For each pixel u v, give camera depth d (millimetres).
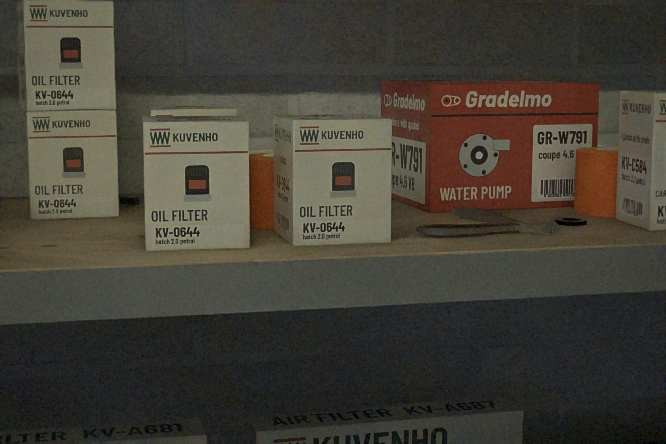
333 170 928
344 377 1384
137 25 1263
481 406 1241
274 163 996
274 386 1366
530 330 1432
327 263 884
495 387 1433
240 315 1342
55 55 1060
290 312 1356
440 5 1340
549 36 1378
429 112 1113
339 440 1182
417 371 1404
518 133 1141
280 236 982
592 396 1470
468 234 979
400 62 1340
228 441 1362
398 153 1203
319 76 1321
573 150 1162
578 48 1391
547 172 1157
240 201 912
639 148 1026
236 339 1346
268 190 1016
